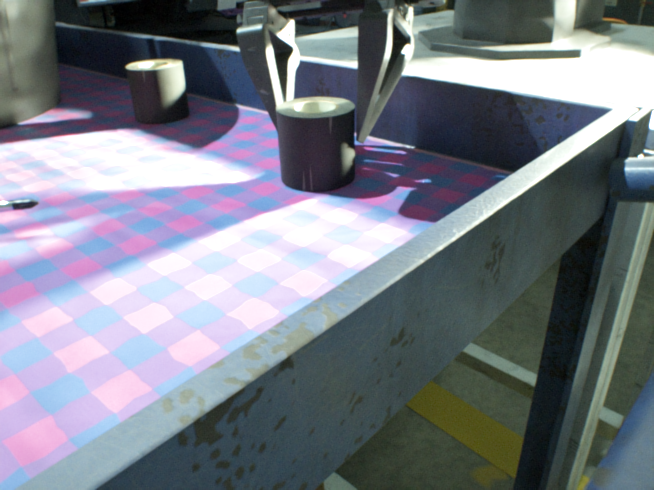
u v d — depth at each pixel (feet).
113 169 1.333
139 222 1.074
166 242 0.999
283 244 0.979
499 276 0.760
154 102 1.619
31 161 1.406
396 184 1.198
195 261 0.937
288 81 1.275
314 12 1.254
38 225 1.077
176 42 1.930
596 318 1.247
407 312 0.591
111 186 1.239
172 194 1.188
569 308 1.325
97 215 1.108
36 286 0.882
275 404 0.466
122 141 1.521
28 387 0.678
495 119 1.228
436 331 0.661
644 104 1.342
